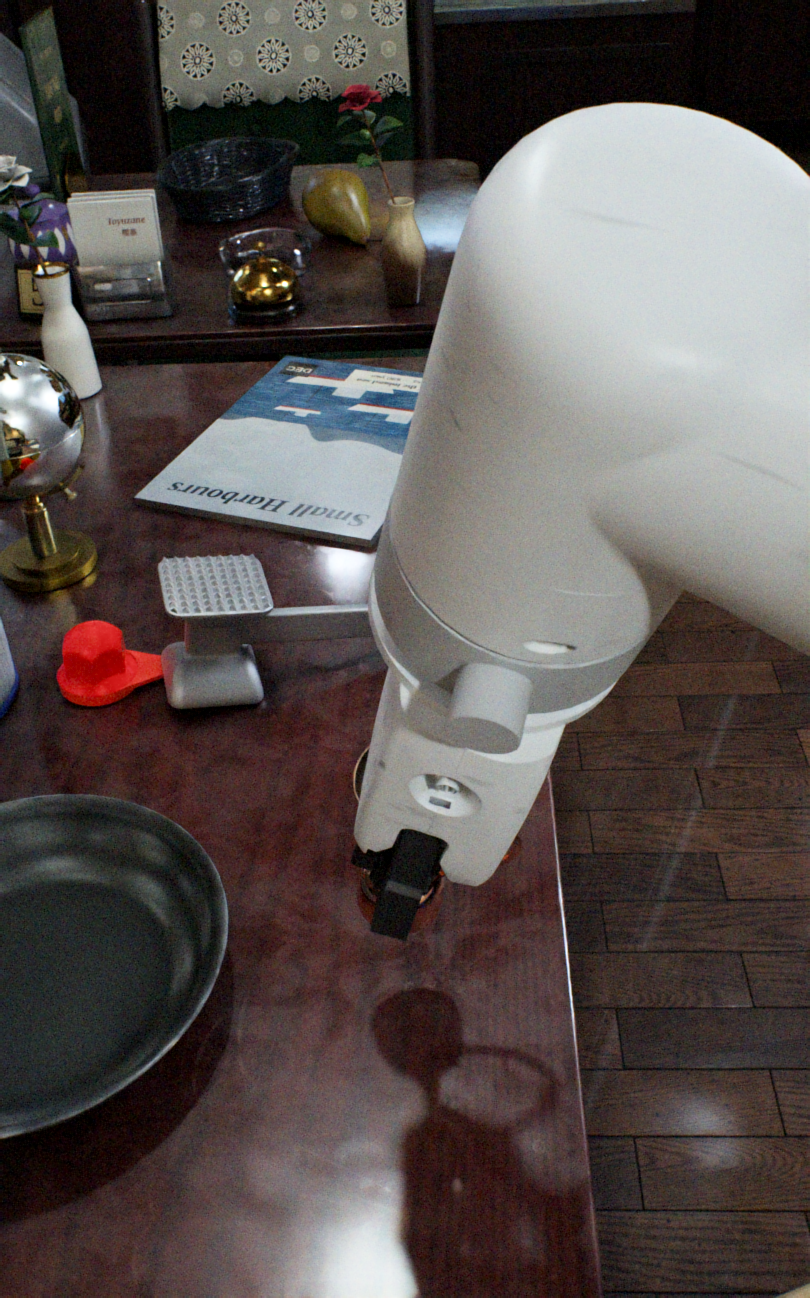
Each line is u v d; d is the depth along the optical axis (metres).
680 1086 1.260
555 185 0.210
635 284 0.202
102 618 0.873
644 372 0.200
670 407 0.203
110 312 1.304
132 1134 0.551
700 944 1.401
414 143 1.990
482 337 0.215
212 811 0.712
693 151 0.218
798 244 0.211
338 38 1.896
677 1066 1.278
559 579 0.252
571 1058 0.571
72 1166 0.540
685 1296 1.094
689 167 0.216
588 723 1.714
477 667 0.290
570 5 2.665
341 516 0.954
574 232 0.205
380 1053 0.578
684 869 1.492
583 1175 0.525
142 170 2.921
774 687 1.755
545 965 0.613
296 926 0.641
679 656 1.822
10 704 0.796
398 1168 0.532
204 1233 0.513
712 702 1.735
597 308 0.201
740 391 0.203
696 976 1.366
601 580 0.250
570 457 0.218
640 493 0.219
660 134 0.219
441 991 0.604
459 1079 0.565
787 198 0.216
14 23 4.111
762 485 0.208
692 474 0.212
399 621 0.305
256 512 0.966
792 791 1.588
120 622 0.868
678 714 1.719
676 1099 1.248
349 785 0.724
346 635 0.805
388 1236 0.508
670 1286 1.102
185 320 1.303
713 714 1.715
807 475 0.205
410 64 1.938
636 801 1.588
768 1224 1.142
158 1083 0.571
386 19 1.891
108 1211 0.523
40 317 1.322
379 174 1.680
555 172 0.212
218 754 0.752
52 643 0.852
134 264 1.274
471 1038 0.582
